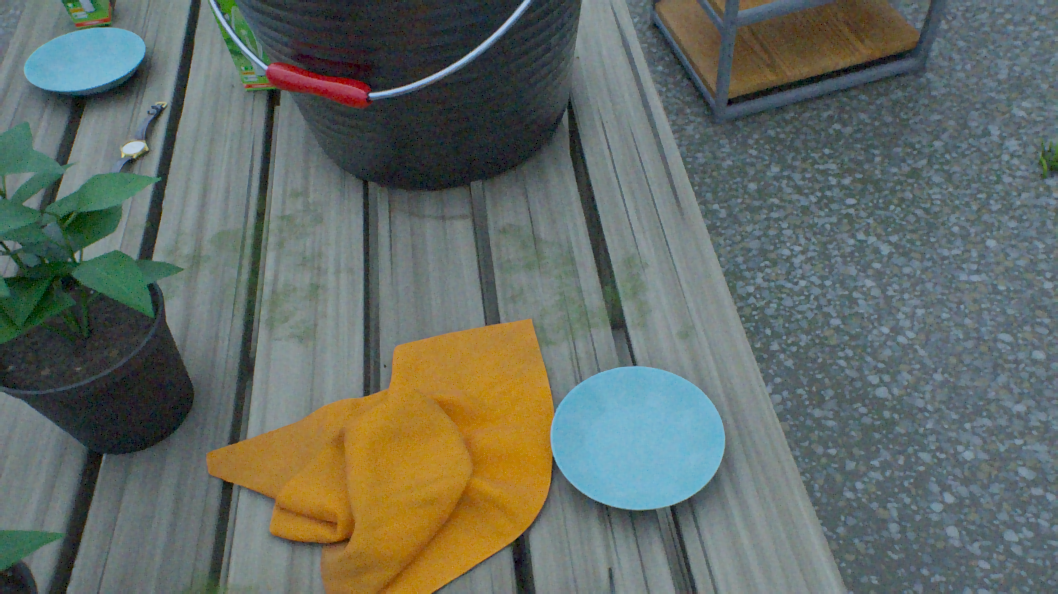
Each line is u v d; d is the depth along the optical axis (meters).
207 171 0.867
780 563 0.554
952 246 1.768
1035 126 1.963
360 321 0.721
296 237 0.795
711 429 0.602
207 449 0.652
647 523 0.579
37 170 0.518
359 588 0.558
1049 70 2.075
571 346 0.683
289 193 0.836
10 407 0.696
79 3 1.029
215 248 0.794
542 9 0.703
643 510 0.585
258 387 0.686
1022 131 1.958
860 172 1.932
